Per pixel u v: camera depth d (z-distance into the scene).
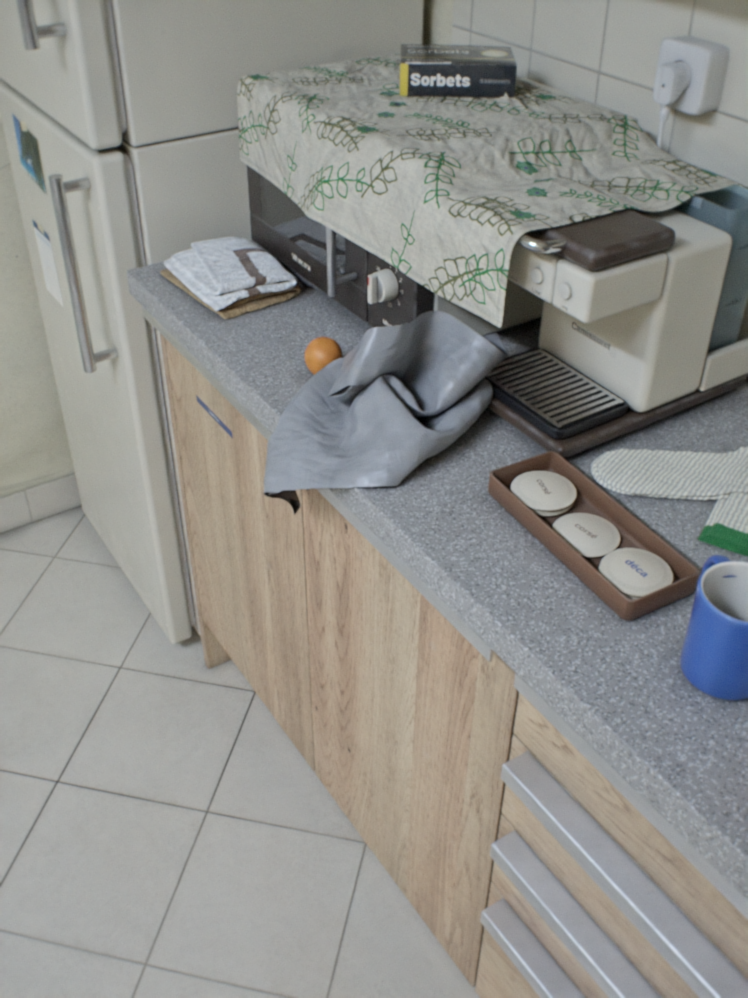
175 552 1.966
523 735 1.041
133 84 1.447
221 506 1.657
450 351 1.168
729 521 1.039
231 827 1.795
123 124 1.482
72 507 2.536
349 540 1.257
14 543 2.429
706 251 1.071
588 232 1.023
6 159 2.013
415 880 1.460
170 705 2.023
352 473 1.104
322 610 1.418
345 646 1.389
